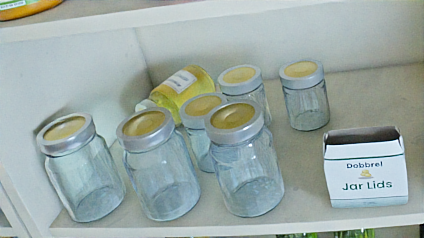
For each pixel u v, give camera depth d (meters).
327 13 0.746
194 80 0.684
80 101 0.589
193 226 0.460
